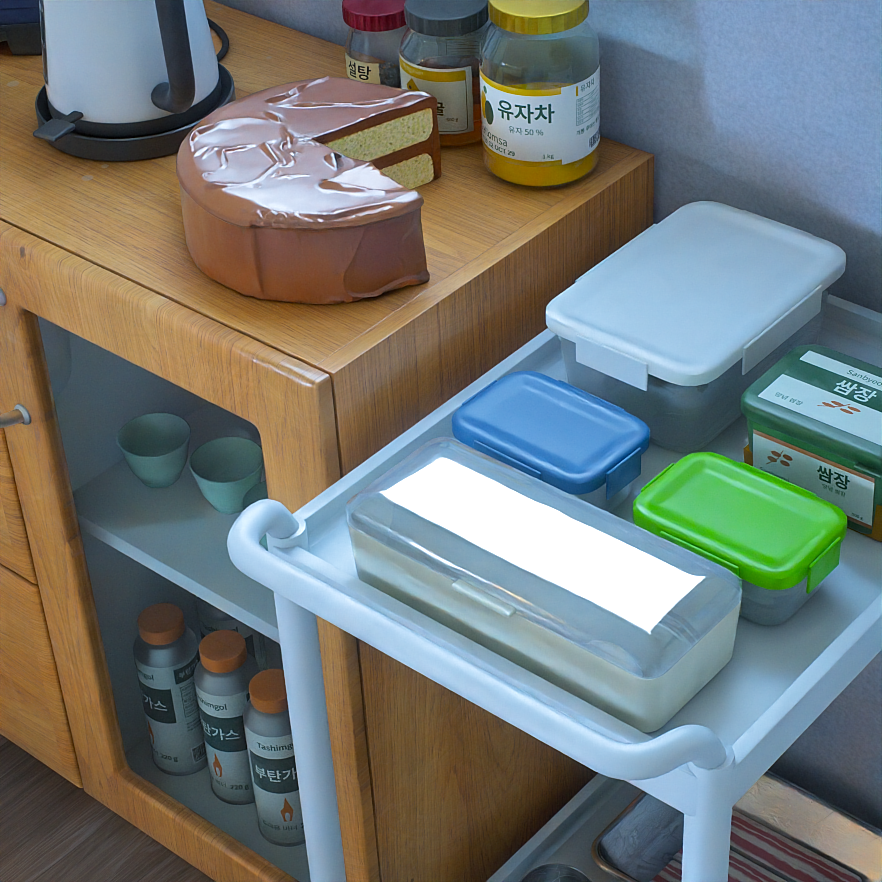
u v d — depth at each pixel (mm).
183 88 1686
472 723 1853
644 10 1677
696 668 1306
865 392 1452
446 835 1894
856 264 1661
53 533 1878
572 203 1672
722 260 1597
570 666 1310
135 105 1744
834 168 1627
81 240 1660
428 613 1392
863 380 1464
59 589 1928
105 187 1729
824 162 1630
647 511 1392
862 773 1971
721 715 1313
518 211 1665
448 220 1659
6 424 1780
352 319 1546
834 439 1410
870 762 1955
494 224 1650
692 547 1362
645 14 1678
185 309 1571
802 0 1566
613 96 1747
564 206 1669
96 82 1734
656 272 1588
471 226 1649
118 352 1639
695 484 1418
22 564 1957
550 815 2053
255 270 1554
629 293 1565
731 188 1710
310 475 1541
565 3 1619
